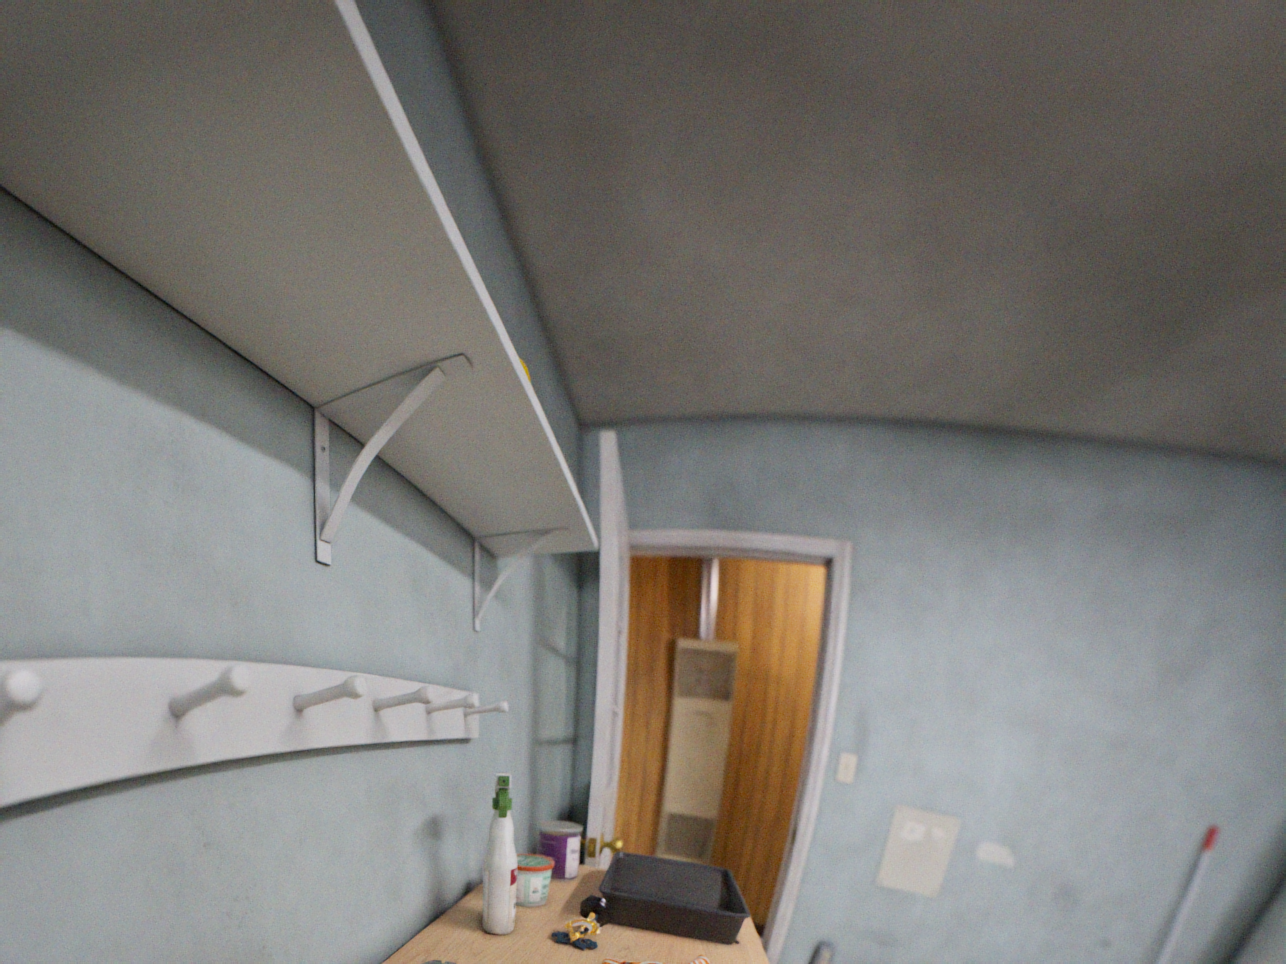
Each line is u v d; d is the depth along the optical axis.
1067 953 1.167
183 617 0.310
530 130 0.296
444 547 0.637
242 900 0.457
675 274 0.537
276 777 0.461
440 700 0.706
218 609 0.337
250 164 0.097
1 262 0.096
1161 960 0.901
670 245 0.471
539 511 0.591
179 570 0.290
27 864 0.256
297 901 0.537
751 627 2.157
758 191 0.328
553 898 0.968
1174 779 0.753
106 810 0.303
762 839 2.679
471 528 0.669
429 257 0.165
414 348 0.253
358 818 0.613
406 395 0.319
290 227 0.136
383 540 0.502
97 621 0.249
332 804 0.557
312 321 0.214
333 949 0.622
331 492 0.398
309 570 0.413
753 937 0.795
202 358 0.217
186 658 0.326
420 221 0.139
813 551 1.112
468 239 0.404
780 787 2.493
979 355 0.473
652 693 2.599
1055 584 0.758
